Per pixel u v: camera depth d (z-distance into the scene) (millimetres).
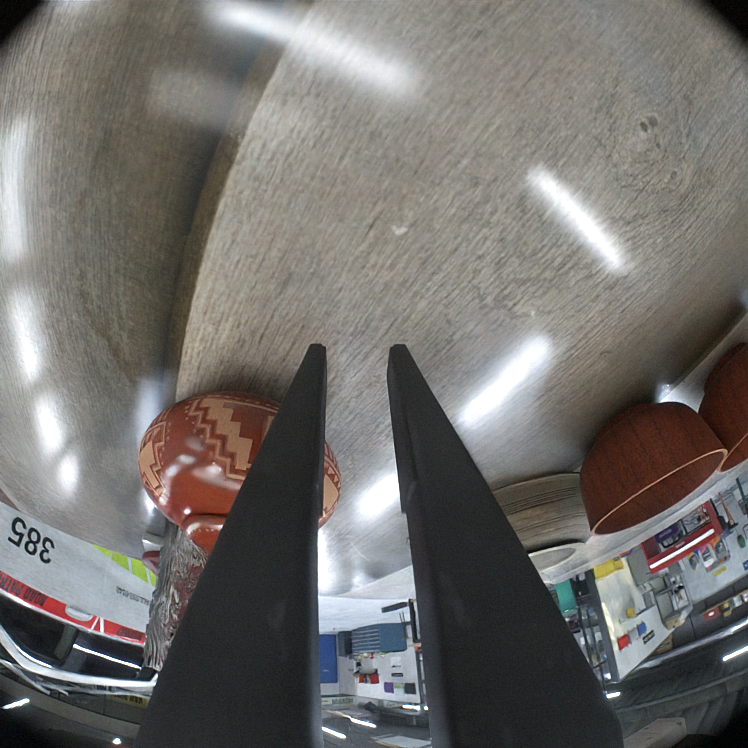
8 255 94
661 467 149
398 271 129
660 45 56
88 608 1105
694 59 55
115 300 124
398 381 93
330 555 363
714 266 125
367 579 464
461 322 148
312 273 127
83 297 119
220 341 146
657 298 141
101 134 75
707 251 119
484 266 129
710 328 157
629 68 67
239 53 68
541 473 258
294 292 132
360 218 113
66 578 1033
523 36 67
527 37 67
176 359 150
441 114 88
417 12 63
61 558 1047
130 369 152
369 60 75
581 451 241
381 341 153
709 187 95
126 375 154
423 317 145
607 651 2798
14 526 812
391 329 148
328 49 72
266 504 61
